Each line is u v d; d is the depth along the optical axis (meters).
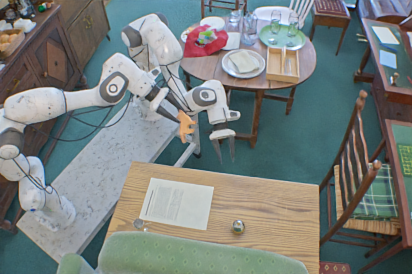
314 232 1.237
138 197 1.371
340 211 1.557
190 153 2.152
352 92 2.735
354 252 1.846
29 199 1.100
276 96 2.451
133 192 1.387
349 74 2.890
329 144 2.384
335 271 1.515
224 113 1.262
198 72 1.869
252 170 2.269
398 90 1.684
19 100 0.885
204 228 1.273
